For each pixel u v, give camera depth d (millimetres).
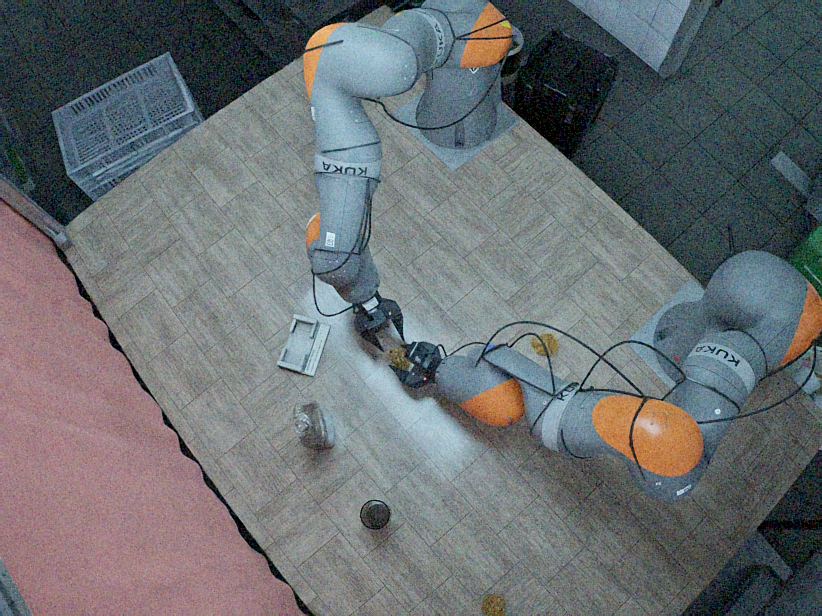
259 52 2913
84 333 1295
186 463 1308
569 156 2632
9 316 962
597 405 1007
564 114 2370
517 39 2580
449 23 1194
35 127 2803
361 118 1117
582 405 1030
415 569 1300
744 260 1095
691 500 1337
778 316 1031
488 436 1401
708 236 2521
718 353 998
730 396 972
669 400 1421
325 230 1152
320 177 1135
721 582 1857
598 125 2724
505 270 1544
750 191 2599
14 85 2916
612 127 2721
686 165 2647
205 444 1402
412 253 1565
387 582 1291
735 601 1785
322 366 1465
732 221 2546
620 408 962
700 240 2515
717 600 1836
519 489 1358
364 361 1468
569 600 1269
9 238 1248
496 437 1400
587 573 1288
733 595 1839
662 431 892
